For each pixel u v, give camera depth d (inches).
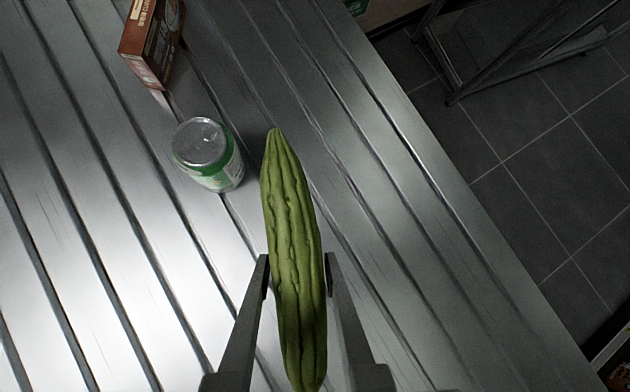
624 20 74.08
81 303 12.75
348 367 4.38
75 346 12.57
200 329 13.18
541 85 65.12
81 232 13.54
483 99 61.90
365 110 17.04
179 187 14.49
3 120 14.02
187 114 15.42
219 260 13.98
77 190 13.78
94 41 16.10
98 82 15.13
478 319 15.61
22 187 13.47
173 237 13.91
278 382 13.14
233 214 15.03
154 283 13.34
